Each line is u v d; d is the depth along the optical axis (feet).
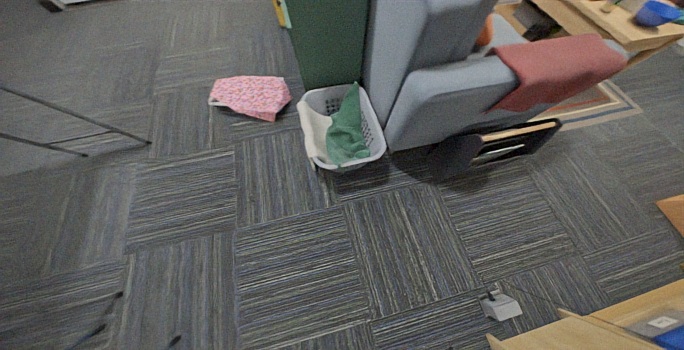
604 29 2.985
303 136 3.768
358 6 2.232
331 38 2.542
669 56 4.844
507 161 2.836
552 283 2.792
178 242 2.988
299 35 2.400
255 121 3.905
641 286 2.776
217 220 3.124
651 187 3.395
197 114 3.970
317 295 2.723
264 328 2.569
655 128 3.916
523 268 2.870
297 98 4.150
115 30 5.097
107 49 4.787
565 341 2.131
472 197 3.301
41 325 2.551
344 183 3.388
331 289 2.753
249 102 3.639
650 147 3.730
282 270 2.845
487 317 2.628
